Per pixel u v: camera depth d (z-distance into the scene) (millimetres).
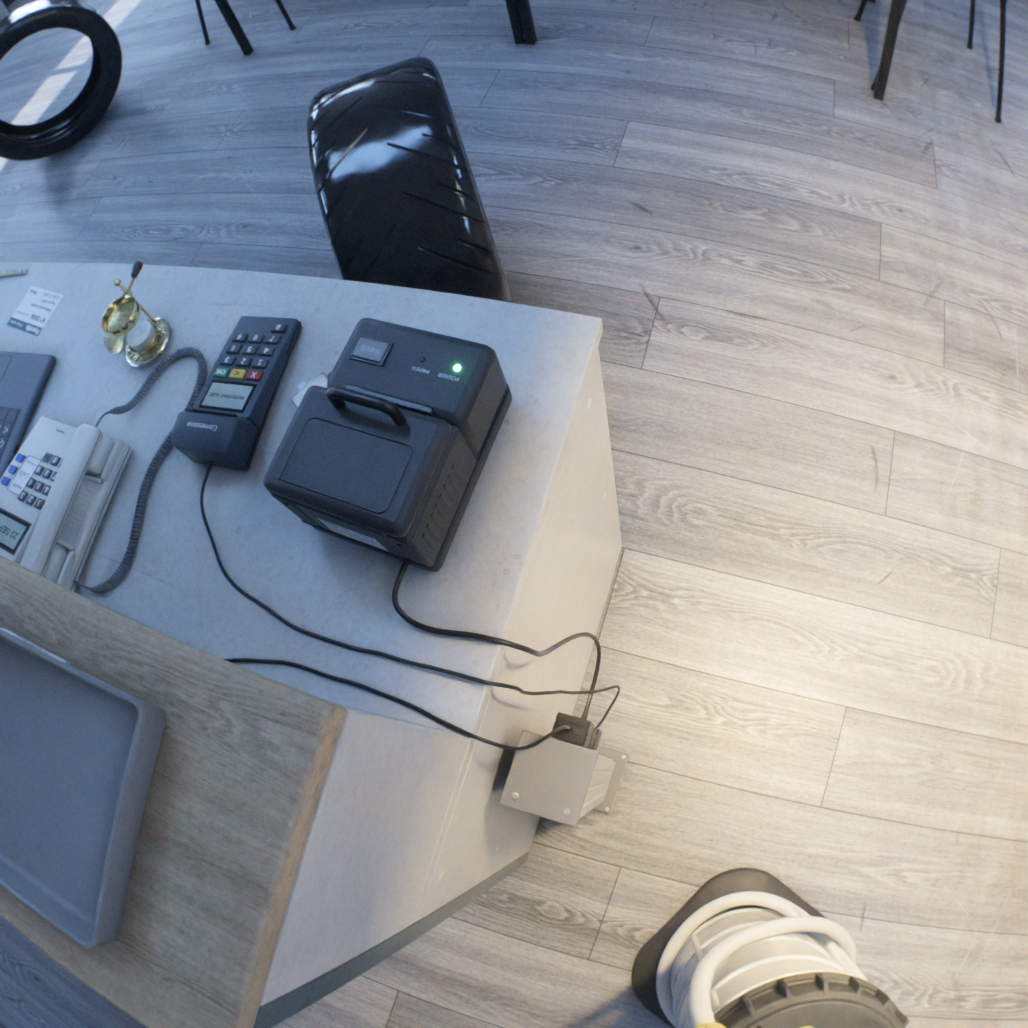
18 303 959
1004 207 1554
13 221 2232
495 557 696
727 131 1750
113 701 373
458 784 644
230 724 361
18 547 740
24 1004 1289
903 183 1620
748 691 1316
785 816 1229
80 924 323
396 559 711
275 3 2386
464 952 1239
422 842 574
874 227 1588
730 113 1772
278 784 347
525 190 1774
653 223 1680
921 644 1280
